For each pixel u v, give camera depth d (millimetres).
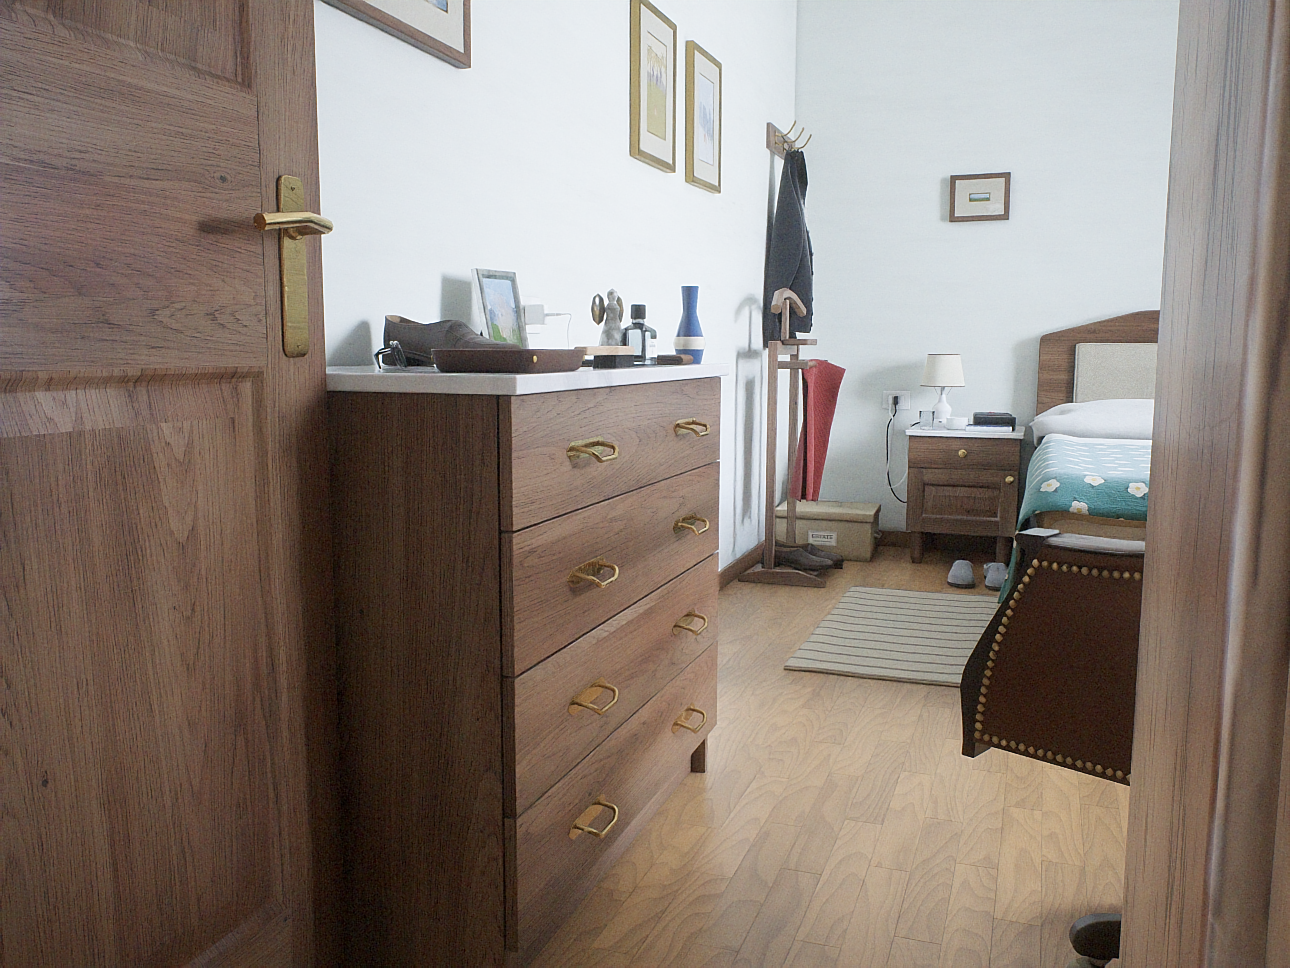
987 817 2087
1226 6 110
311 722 1376
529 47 2380
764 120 4321
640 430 1771
